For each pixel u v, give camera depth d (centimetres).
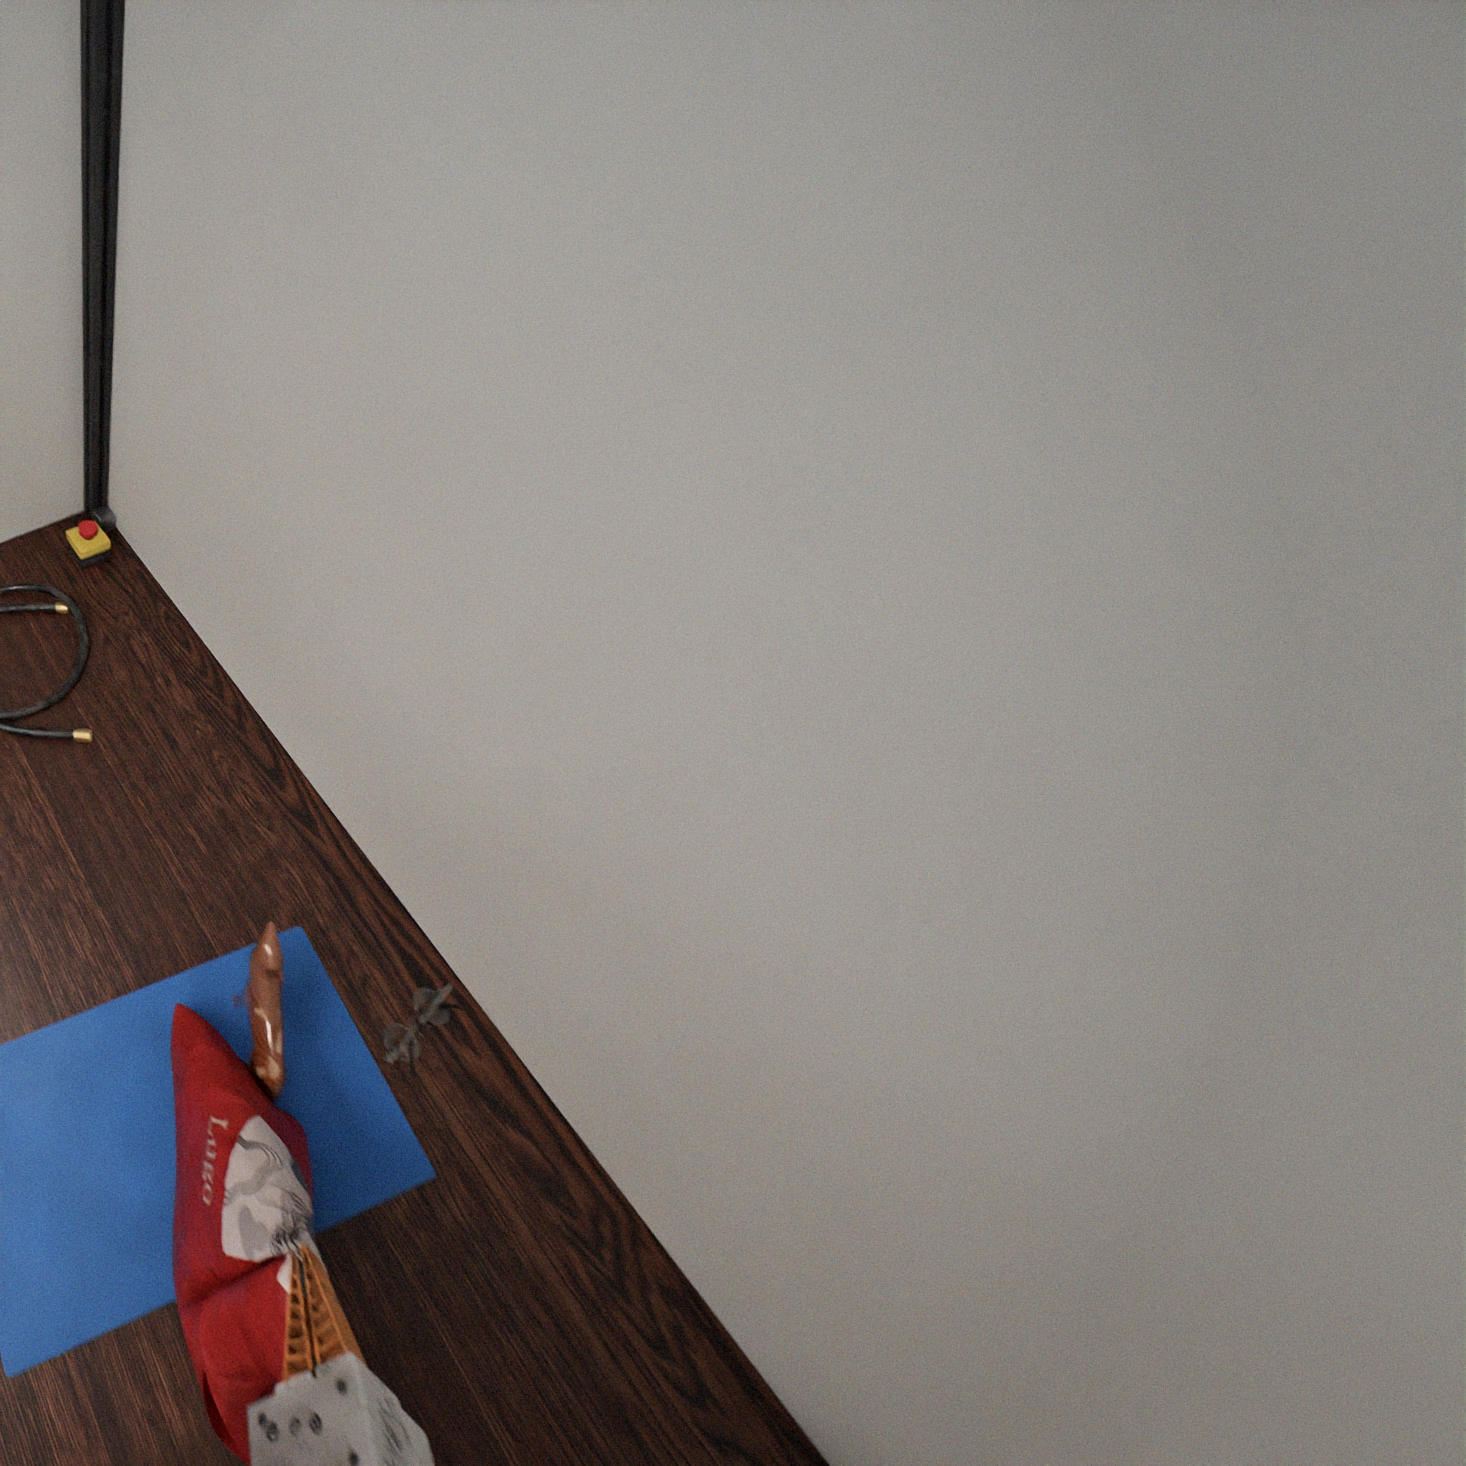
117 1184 76.2
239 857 96.8
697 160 36.0
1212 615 27.1
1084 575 29.6
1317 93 21.8
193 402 92.0
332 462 71.1
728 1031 53.9
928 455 32.5
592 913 62.0
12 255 93.3
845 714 39.2
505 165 44.8
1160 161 24.6
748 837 46.8
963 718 34.8
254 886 94.3
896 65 29.0
